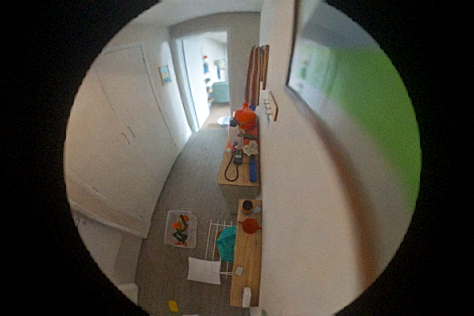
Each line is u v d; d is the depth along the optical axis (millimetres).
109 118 637
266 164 662
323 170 145
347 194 79
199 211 1457
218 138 2465
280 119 391
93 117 449
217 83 3039
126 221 840
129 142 932
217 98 3357
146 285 636
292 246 201
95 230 422
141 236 1010
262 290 325
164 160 1700
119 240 685
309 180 184
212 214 1441
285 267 202
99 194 545
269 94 544
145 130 1209
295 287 129
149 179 1344
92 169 495
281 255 247
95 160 530
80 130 338
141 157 1183
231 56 1401
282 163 357
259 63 936
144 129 1187
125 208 867
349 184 78
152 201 1376
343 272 58
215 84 3007
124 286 405
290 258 193
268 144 628
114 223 657
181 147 2208
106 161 662
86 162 429
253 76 1072
